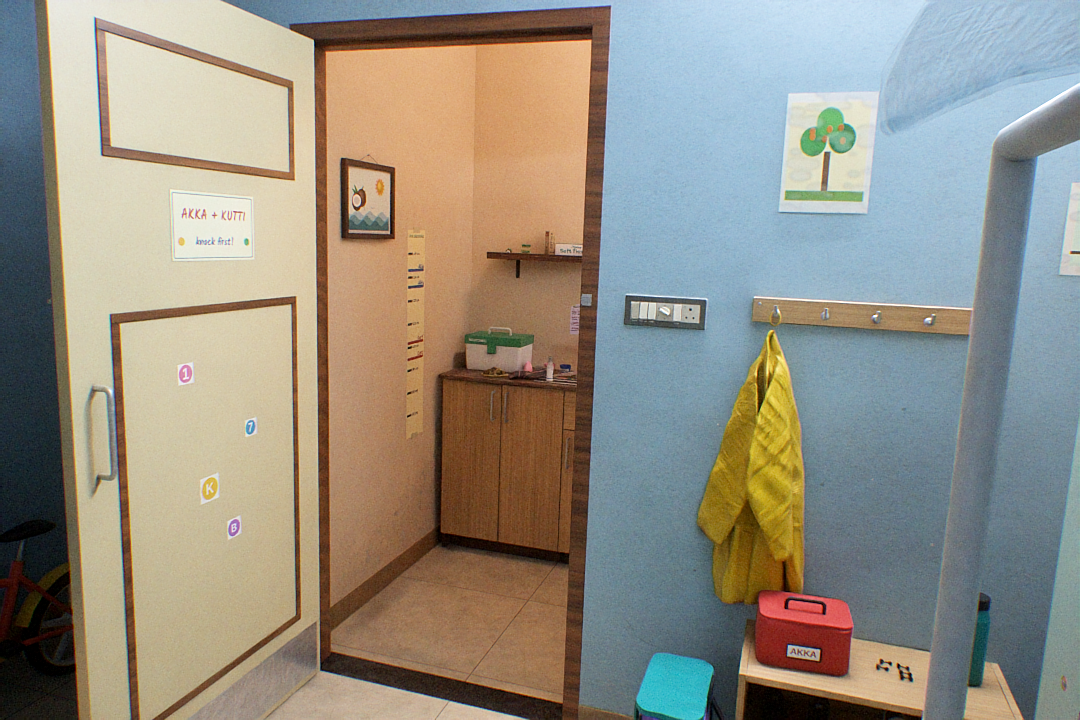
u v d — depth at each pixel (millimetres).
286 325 2338
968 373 387
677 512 2211
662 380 2171
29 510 2726
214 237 2020
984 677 1930
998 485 1943
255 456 2252
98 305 1704
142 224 1799
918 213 1914
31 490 2727
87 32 1623
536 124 3733
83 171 1641
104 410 1742
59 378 1661
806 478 2086
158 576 1936
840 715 2109
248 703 2314
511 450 3573
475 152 3849
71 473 1689
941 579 406
